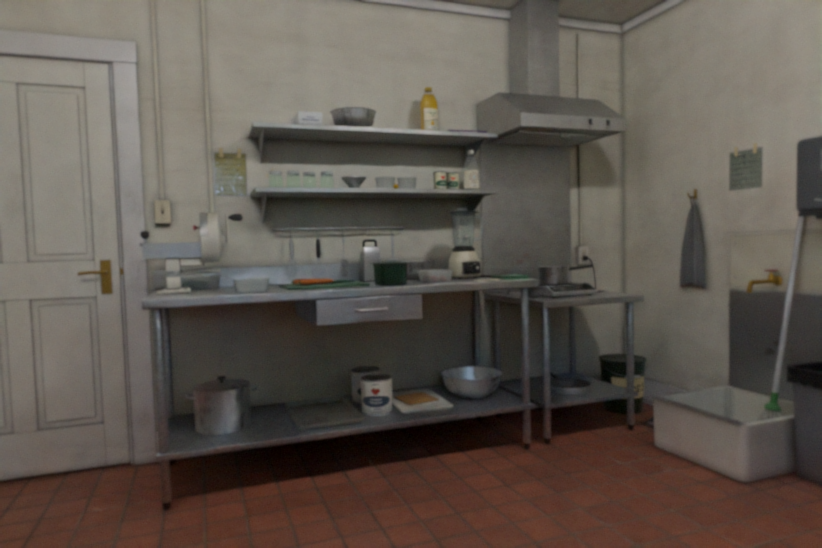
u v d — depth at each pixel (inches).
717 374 130.15
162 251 101.80
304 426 104.51
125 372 116.20
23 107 108.28
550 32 136.51
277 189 112.98
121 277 114.76
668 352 143.60
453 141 132.82
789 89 111.56
